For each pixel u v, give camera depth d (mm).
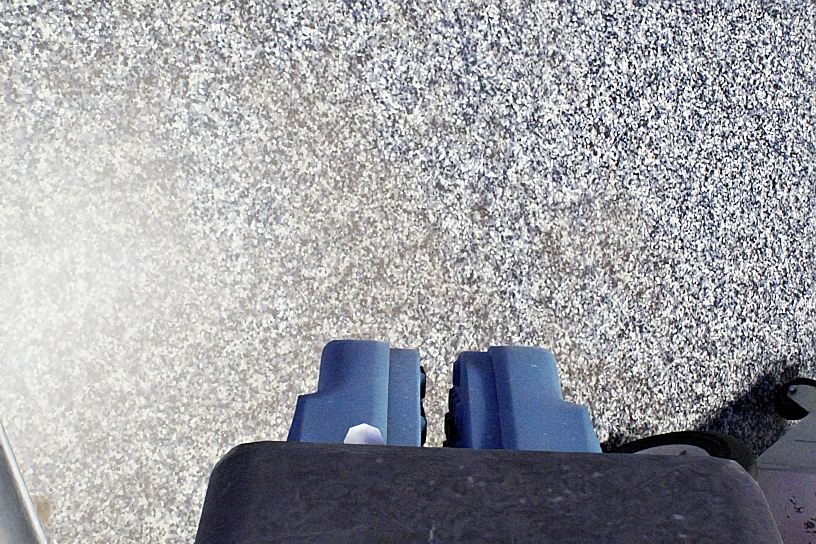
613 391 1600
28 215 1147
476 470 67
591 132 1594
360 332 1367
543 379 130
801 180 1864
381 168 1392
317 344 1333
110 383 1189
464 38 1473
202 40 1263
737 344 1756
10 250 1135
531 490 66
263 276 1296
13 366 1132
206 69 1265
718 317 1732
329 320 1343
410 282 1410
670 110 1689
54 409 1154
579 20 1590
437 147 1441
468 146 1470
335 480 66
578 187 1576
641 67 1657
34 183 1151
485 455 69
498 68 1503
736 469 69
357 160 1373
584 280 1576
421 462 68
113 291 1195
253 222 1291
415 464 68
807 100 1883
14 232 1138
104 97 1197
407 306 1406
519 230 1513
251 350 1284
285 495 65
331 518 63
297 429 120
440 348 1432
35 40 1156
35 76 1155
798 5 1881
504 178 1501
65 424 1160
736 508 65
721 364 1733
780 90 1842
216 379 1258
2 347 1127
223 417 1261
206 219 1259
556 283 1546
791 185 1848
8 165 1137
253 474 66
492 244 1486
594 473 68
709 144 1736
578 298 1568
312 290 1331
